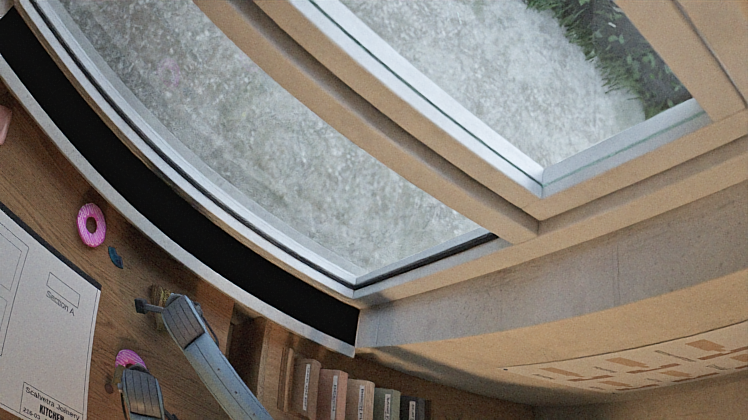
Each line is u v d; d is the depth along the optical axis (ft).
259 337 2.295
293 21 1.154
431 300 2.528
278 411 1.935
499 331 2.069
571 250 2.130
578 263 2.058
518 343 2.219
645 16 1.304
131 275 1.222
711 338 2.245
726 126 1.675
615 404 4.140
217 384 0.993
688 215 1.880
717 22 1.245
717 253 1.698
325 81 1.323
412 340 2.410
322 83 1.308
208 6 0.937
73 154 0.792
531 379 3.070
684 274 1.723
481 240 2.268
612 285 1.880
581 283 1.977
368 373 2.969
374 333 2.707
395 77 1.472
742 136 1.744
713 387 3.742
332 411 2.107
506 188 1.885
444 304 2.433
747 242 1.652
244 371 2.289
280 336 2.371
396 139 1.553
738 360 2.801
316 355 2.599
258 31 1.080
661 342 2.265
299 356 2.415
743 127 1.685
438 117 1.603
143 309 0.848
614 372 2.802
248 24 1.044
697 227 1.820
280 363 2.229
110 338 0.765
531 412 4.358
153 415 0.536
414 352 2.578
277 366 2.186
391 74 1.458
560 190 1.929
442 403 3.468
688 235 1.821
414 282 2.492
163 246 1.491
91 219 0.961
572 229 2.018
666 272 1.774
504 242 2.179
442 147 1.670
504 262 2.256
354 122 1.433
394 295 2.693
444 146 1.666
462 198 1.805
